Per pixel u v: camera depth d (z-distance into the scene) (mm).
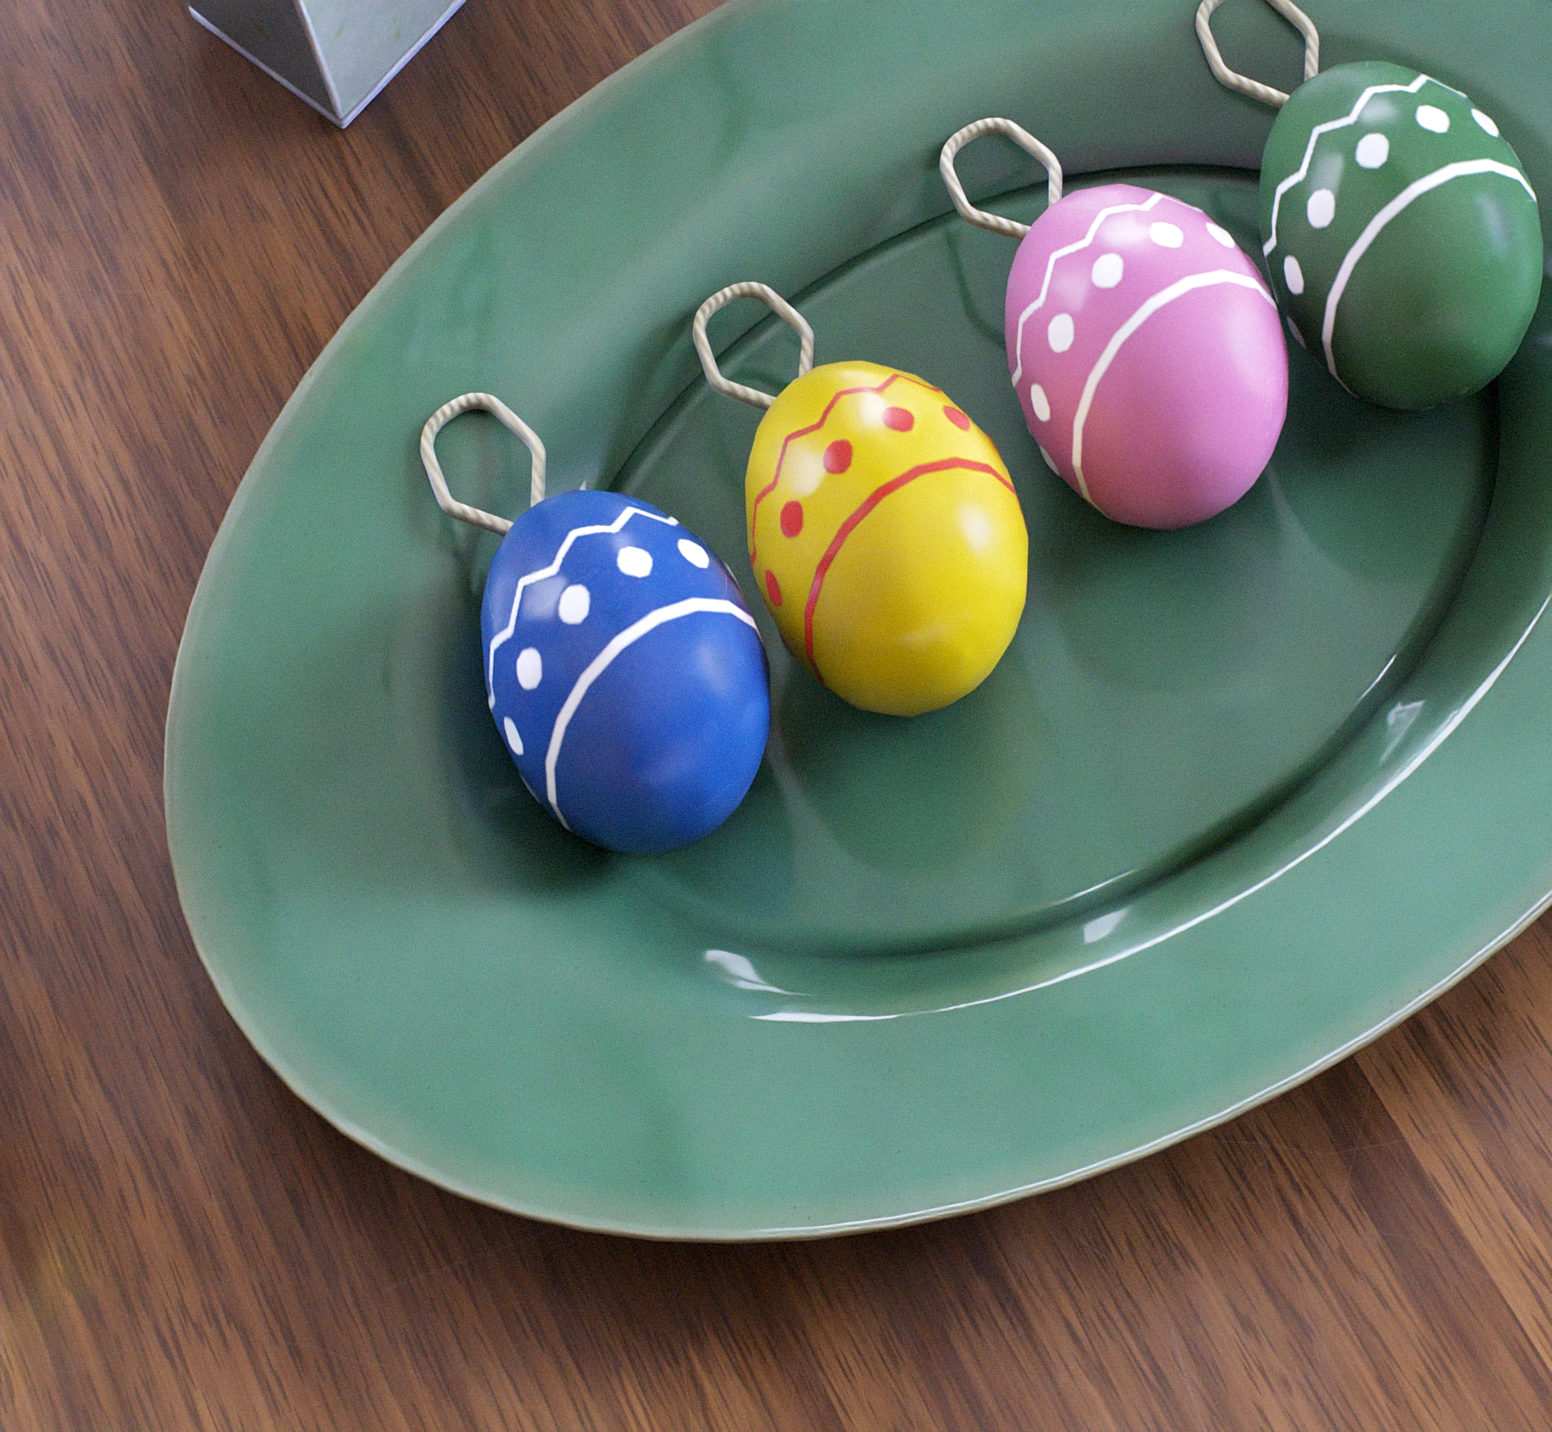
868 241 587
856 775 534
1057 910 518
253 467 556
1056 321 530
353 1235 509
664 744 501
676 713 501
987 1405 485
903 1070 492
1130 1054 488
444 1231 508
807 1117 489
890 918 520
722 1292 498
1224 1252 493
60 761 557
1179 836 522
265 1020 505
